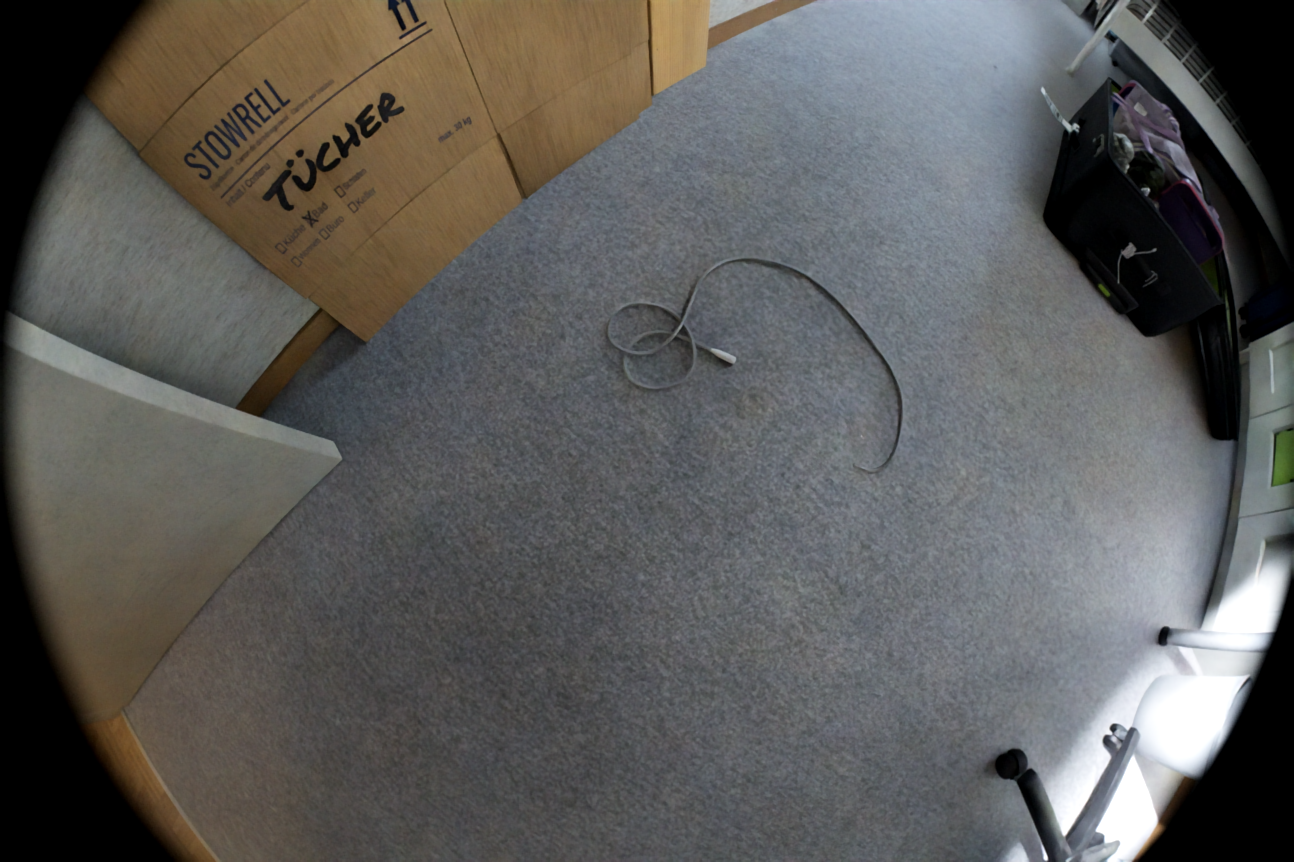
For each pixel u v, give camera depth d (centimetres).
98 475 24.6
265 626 55.5
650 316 70.3
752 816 50.7
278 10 24.9
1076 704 52.8
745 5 85.2
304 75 32.8
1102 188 60.2
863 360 69.2
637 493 63.3
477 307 70.4
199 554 46.6
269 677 53.2
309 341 65.5
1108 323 73.7
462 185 63.1
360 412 65.6
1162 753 37.4
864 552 61.4
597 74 65.7
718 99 84.4
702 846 49.3
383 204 54.1
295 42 29.1
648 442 65.2
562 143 72.5
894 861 46.9
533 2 46.9
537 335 69.2
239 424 41.3
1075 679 54.2
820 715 55.1
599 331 69.5
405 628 57.3
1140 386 69.9
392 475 63.1
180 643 52.5
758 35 92.6
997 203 80.3
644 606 59.3
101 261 26.0
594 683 56.3
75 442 20.5
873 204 77.8
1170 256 54.7
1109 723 50.6
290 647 55.0
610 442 65.1
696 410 66.6
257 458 46.2
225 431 38.7
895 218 77.2
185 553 43.6
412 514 61.7
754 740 54.2
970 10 110.8
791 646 57.9
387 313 68.4
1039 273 75.8
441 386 66.9
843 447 65.4
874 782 51.7
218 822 41.7
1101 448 65.9
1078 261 77.7
